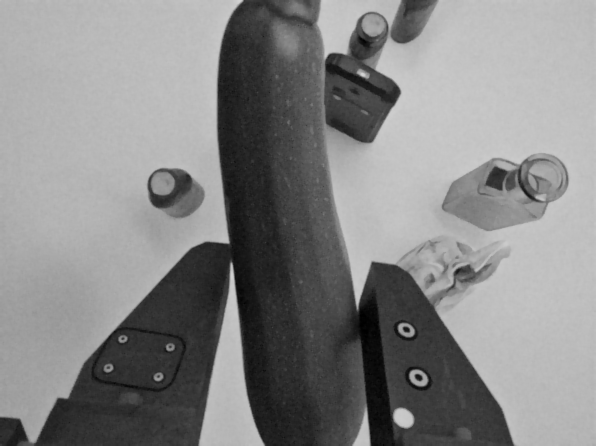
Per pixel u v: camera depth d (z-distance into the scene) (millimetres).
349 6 498
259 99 139
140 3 498
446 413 139
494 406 143
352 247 470
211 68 490
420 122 484
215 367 457
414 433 125
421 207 474
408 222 473
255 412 193
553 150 481
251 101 140
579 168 479
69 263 468
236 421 451
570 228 472
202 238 471
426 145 481
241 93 140
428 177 478
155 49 492
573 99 487
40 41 493
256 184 151
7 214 473
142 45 493
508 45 493
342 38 494
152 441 115
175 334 148
